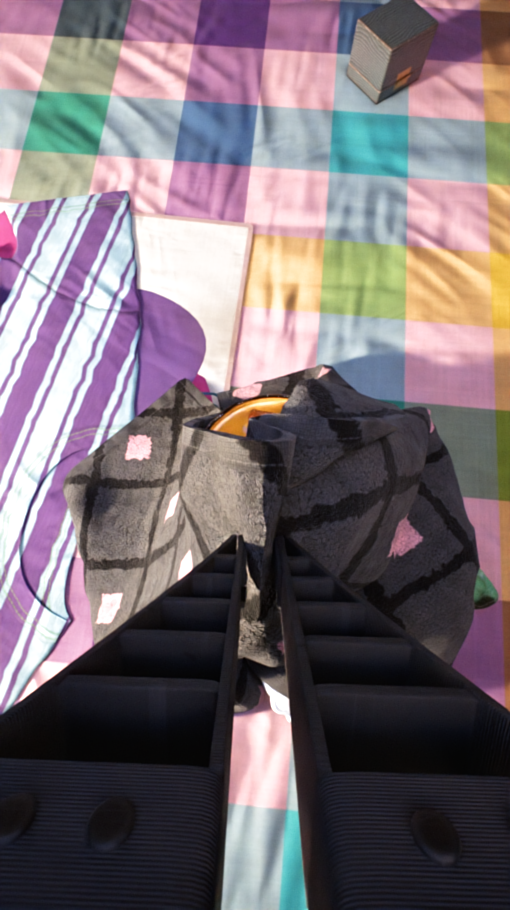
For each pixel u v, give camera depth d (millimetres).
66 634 278
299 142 366
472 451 303
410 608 206
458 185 355
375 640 66
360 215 349
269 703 268
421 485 231
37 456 302
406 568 211
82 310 328
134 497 286
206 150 365
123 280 333
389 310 329
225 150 365
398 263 339
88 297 330
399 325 326
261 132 369
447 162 360
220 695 53
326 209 351
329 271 337
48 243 341
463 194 353
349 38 393
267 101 377
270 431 124
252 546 106
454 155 362
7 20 402
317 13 401
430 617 207
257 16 400
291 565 101
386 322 327
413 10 341
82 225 345
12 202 353
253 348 323
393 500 169
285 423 131
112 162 363
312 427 128
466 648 274
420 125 369
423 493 228
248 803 256
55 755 55
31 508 295
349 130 369
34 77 386
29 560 288
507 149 363
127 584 257
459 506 230
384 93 368
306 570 101
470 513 294
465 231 345
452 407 311
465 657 273
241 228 346
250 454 104
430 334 324
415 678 65
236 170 360
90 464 295
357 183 356
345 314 329
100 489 286
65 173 361
